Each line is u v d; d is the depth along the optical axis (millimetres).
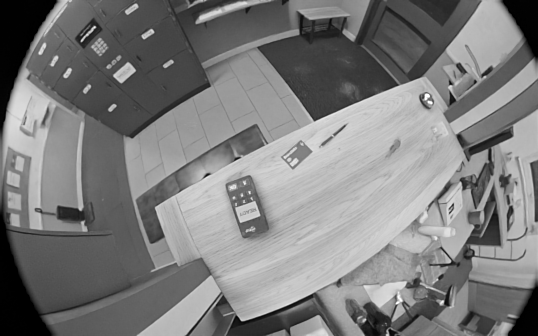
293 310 416
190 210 465
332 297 512
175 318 202
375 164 489
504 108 200
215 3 1090
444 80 1067
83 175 1577
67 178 1232
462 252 1243
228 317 372
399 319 1136
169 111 1728
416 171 481
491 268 744
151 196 1049
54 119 938
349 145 503
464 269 1178
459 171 604
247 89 1756
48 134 809
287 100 1712
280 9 1482
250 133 1138
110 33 509
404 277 501
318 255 434
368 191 471
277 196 473
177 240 444
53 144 946
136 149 1631
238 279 420
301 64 1842
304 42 1949
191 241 444
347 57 1884
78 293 108
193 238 447
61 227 855
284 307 438
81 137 1714
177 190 1059
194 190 479
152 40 846
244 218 431
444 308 1066
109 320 80
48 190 753
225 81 1797
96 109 939
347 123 513
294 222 456
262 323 405
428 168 483
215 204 469
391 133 513
